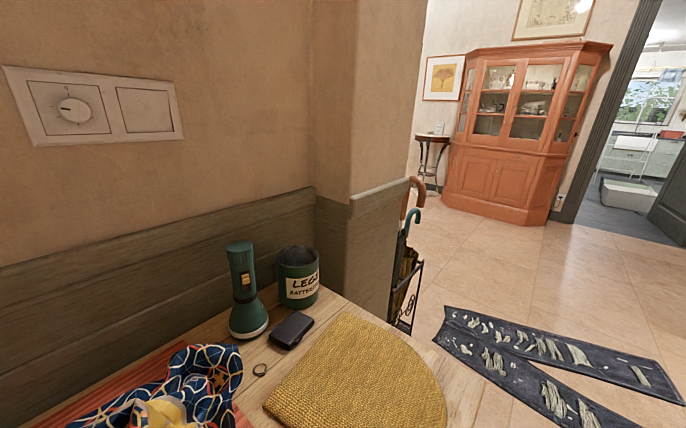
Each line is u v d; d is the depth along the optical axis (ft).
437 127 11.611
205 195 1.491
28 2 0.865
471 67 9.750
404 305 5.453
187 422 1.064
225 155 1.521
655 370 4.319
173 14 1.167
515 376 4.078
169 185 1.334
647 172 19.077
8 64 0.866
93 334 1.234
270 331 1.564
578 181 9.688
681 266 7.616
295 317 1.611
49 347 1.134
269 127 1.701
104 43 1.025
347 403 1.182
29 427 1.056
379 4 1.647
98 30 1.003
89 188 1.101
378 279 2.776
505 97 10.317
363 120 1.834
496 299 5.793
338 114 1.806
